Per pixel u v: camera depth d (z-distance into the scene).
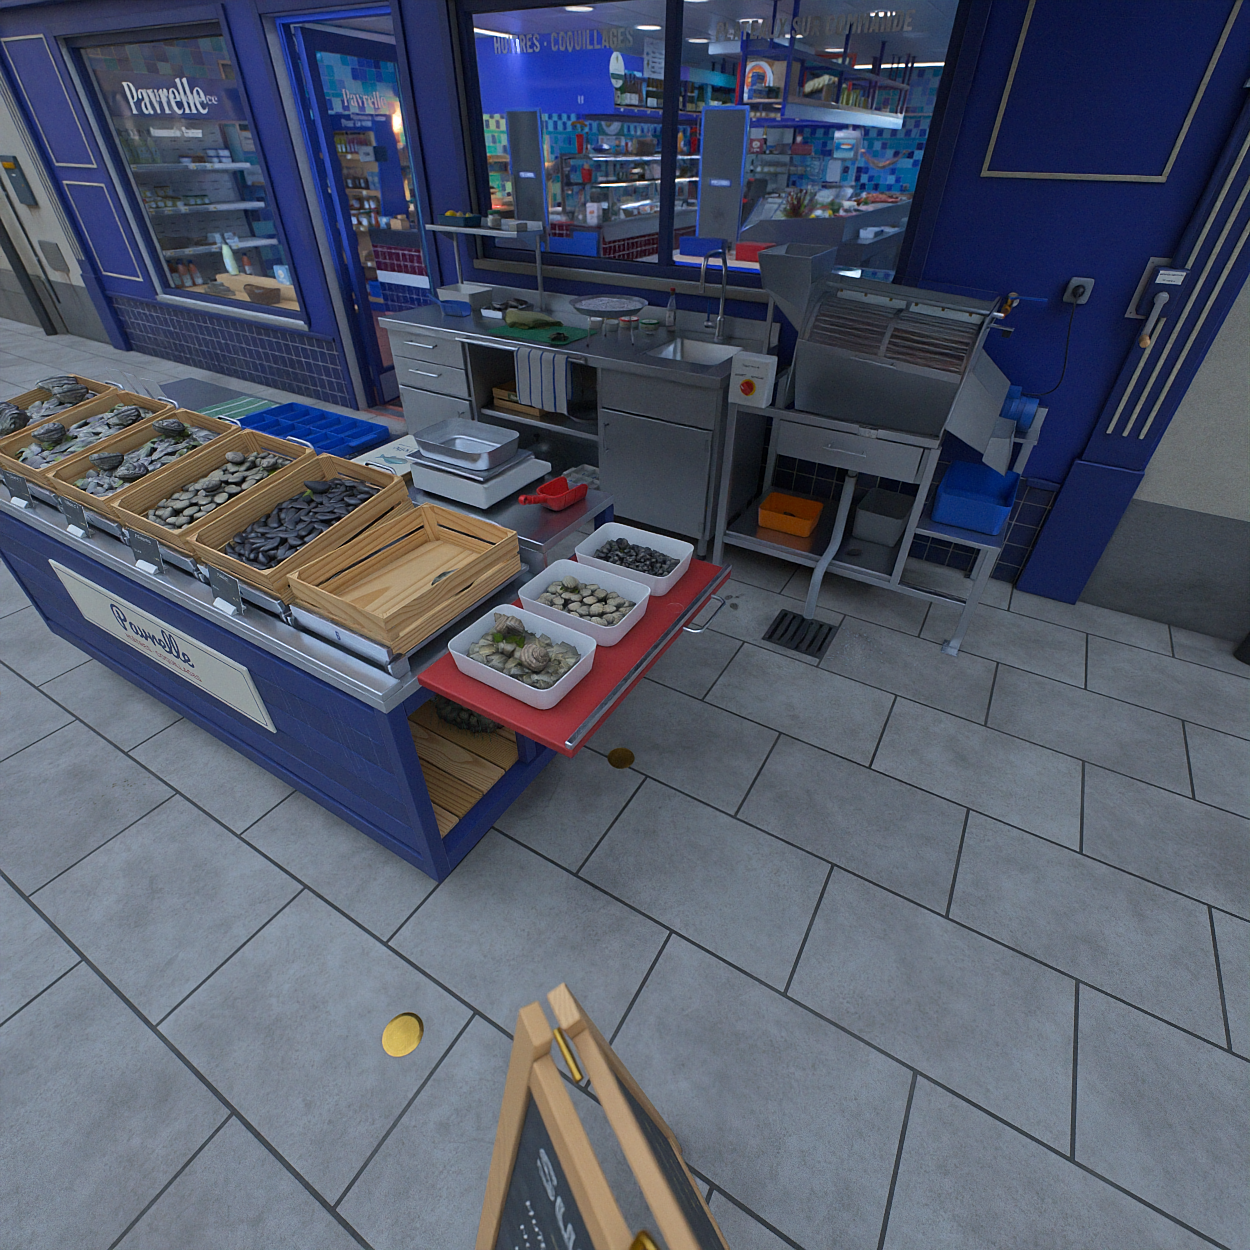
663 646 1.269
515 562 1.436
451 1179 1.226
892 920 1.647
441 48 2.993
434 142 3.260
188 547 1.410
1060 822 1.893
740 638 2.579
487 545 1.476
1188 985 1.528
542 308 3.369
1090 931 1.631
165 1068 1.366
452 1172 1.234
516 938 1.598
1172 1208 1.205
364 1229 1.168
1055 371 2.436
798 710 2.255
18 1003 1.464
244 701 1.559
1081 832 1.867
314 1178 1.225
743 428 2.860
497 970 1.536
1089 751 2.118
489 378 3.262
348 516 1.378
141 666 1.917
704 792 1.965
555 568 1.409
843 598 2.816
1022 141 2.154
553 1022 1.447
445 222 3.238
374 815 1.530
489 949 1.575
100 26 3.995
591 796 1.947
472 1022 1.445
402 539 1.633
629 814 1.897
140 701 2.250
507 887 1.707
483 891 1.697
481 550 1.497
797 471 3.180
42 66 4.492
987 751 2.113
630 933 1.612
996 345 2.489
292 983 1.506
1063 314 2.336
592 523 3.341
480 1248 0.957
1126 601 2.724
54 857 1.761
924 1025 1.451
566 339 2.888
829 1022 1.454
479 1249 0.965
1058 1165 1.254
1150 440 2.369
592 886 1.712
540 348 2.809
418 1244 1.153
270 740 1.643
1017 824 1.886
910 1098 1.340
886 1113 1.318
